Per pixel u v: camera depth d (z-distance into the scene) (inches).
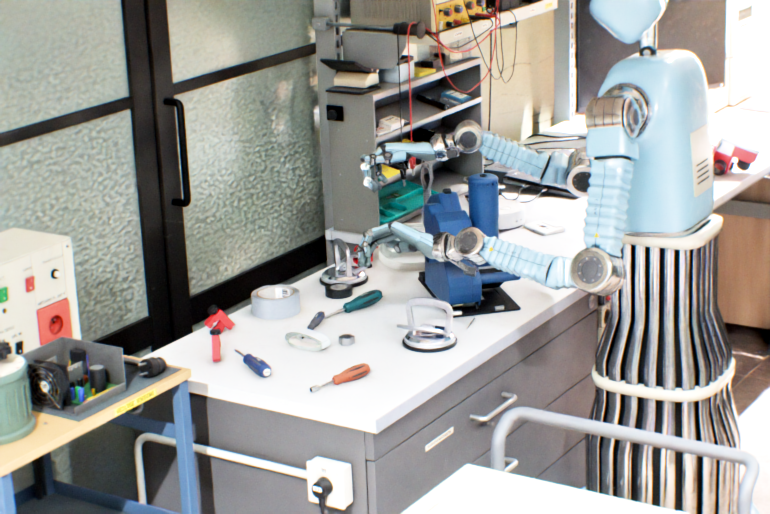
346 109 163.33
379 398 123.99
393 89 164.19
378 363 131.12
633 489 140.84
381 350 133.95
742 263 209.01
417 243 136.02
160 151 147.54
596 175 129.13
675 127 131.64
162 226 149.13
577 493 94.81
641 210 134.49
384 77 167.18
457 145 148.71
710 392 137.69
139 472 134.28
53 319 124.71
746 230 207.45
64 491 134.26
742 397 195.25
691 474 138.58
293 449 125.52
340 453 123.05
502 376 137.75
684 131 132.38
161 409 132.11
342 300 146.59
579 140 202.72
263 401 125.61
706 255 137.35
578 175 148.11
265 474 127.86
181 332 153.54
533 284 148.98
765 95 225.60
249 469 128.65
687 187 133.47
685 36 202.63
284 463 126.44
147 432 133.74
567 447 151.11
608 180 128.44
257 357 130.08
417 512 92.86
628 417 139.48
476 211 143.94
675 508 140.29
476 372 133.61
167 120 147.74
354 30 165.00
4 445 110.38
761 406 192.40
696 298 136.45
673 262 135.10
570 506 93.22
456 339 134.96
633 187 134.22
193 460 125.11
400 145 149.36
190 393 129.84
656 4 130.93
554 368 146.41
